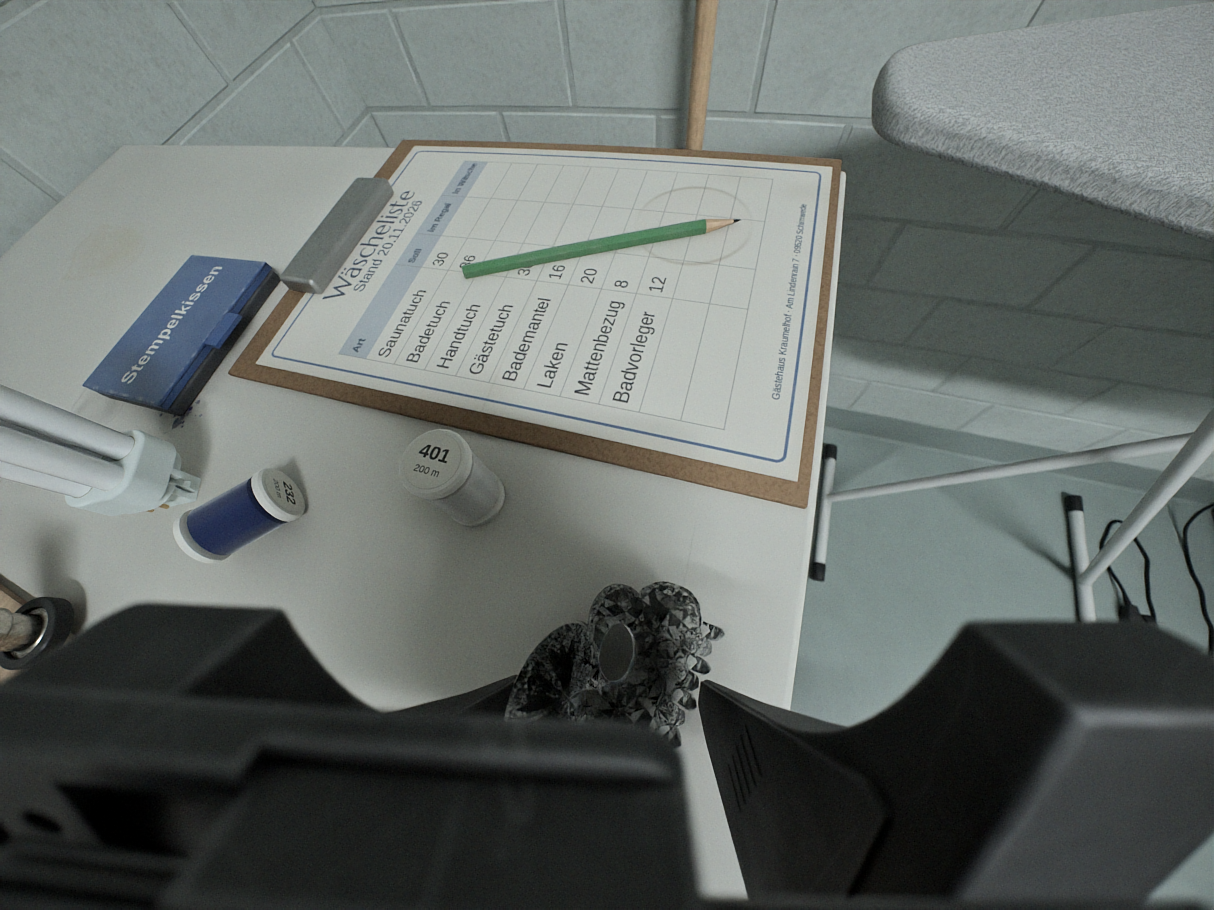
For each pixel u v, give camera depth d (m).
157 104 0.424
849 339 0.808
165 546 0.197
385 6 0.526
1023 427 0.871
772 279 0.208
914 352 0.785
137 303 0.280
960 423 0.923
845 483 1.037
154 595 0.187
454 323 0.224
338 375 0.220
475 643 0.161
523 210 0.255
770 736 0.079
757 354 0.191
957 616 0.886
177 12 0.420
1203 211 0.212
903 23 0.406
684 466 0.175
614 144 0.608
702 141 0.534
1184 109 0.228
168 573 0.191
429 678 0.157
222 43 0.463
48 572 0.200
